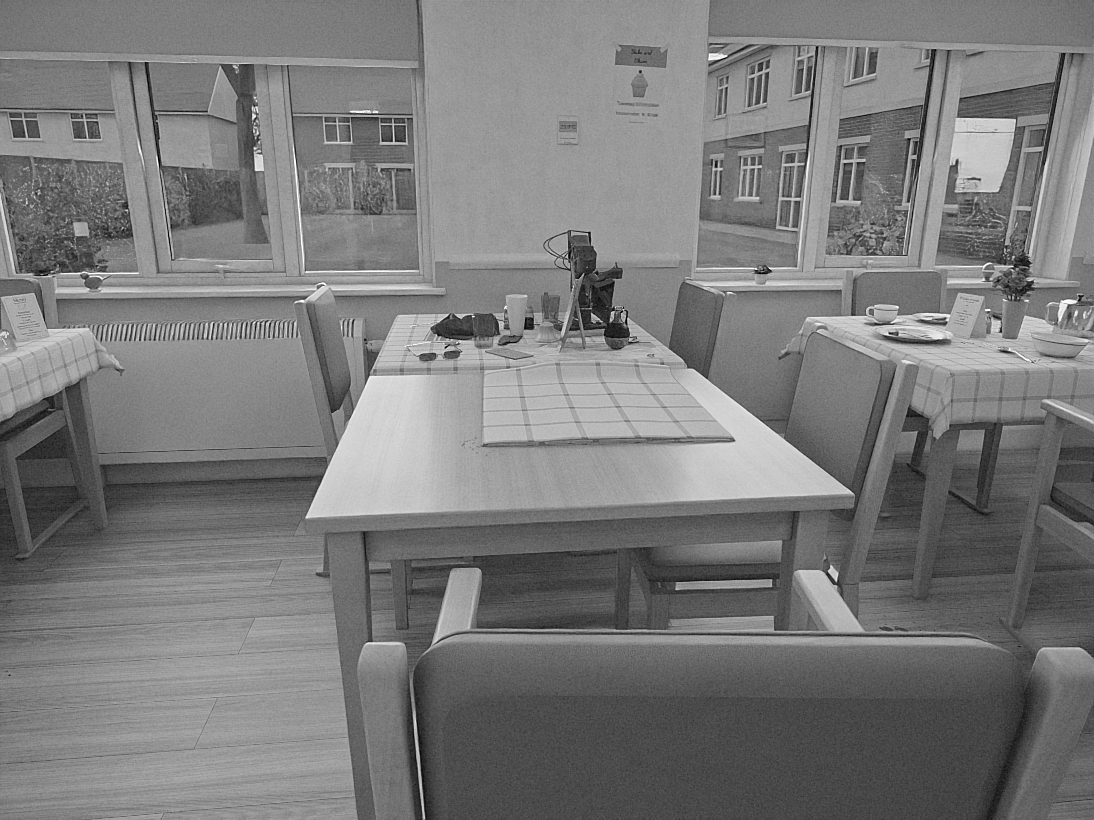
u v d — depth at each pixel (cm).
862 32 310.3
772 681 54.9
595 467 135.7
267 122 302.3
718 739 56.7
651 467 135.8
